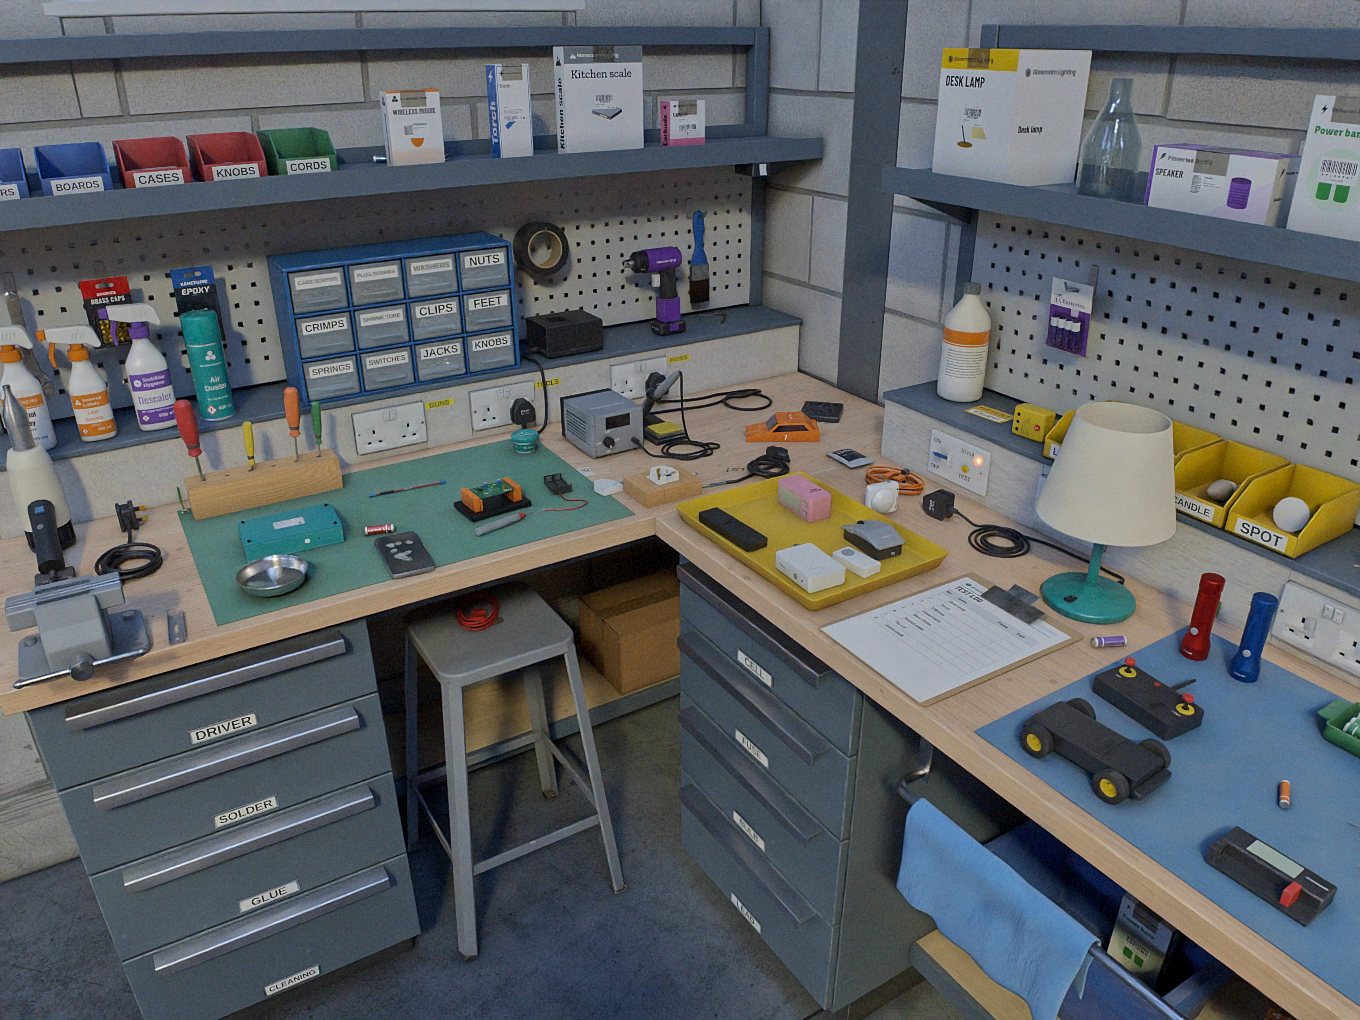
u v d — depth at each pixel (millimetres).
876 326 2289
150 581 1589
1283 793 1111
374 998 1909
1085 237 1705
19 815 2123
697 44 2270
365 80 1967
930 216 2072
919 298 2152
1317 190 1192
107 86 1734
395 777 2260
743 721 1773
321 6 1870
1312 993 884
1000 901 1211
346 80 1945
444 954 2007
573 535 1735
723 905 2124
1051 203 1497
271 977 1769
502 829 2332
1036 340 1848
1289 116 1414
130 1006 1880
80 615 1296
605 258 2342
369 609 1565
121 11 1702
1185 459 1502
